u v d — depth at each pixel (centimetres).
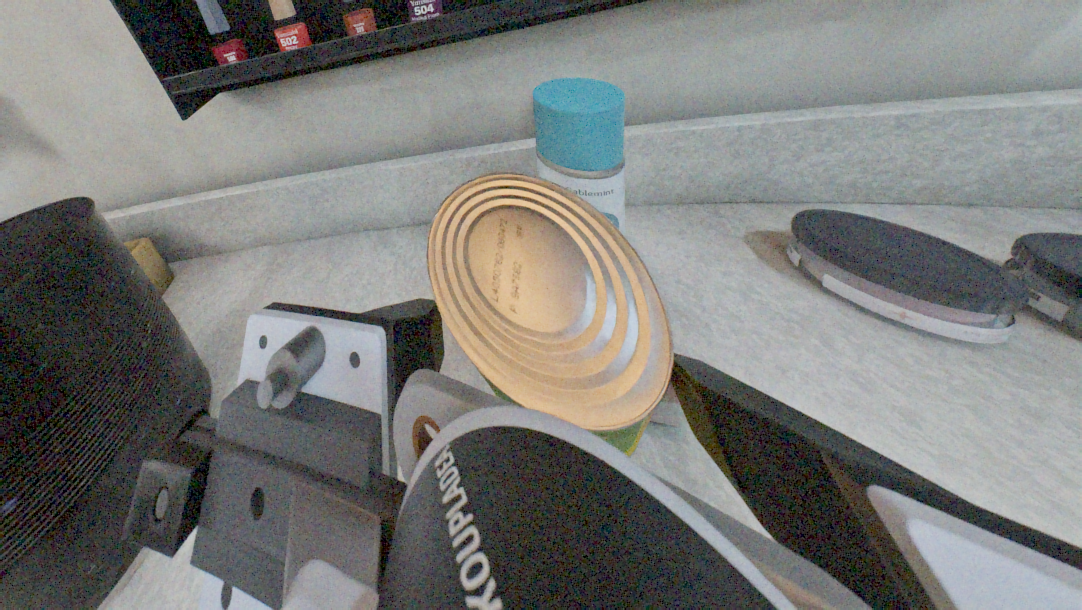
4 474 18.1
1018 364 23.6
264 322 9.4
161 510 7.6
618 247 12.0
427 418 6.0
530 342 11.0
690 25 29.1
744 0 28.2
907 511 5.6
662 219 32.1
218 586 8.2
